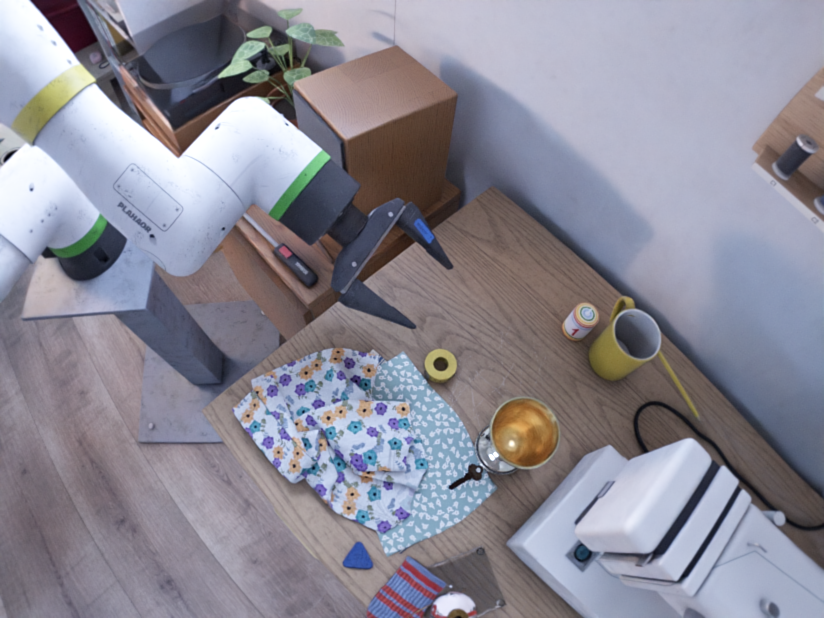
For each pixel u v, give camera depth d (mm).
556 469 610
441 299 718
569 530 493
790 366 559
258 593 1124
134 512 1190
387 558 549
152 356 1406
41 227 562
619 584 461
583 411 649
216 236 495
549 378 669
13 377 1336
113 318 1469
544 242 777
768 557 300
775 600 286
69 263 693
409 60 710
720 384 710
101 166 389
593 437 632
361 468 579
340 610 1121
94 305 710
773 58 362
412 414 636
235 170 482
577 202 745
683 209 582
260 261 866
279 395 629
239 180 488
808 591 289
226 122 485
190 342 1151
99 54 1771
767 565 297
